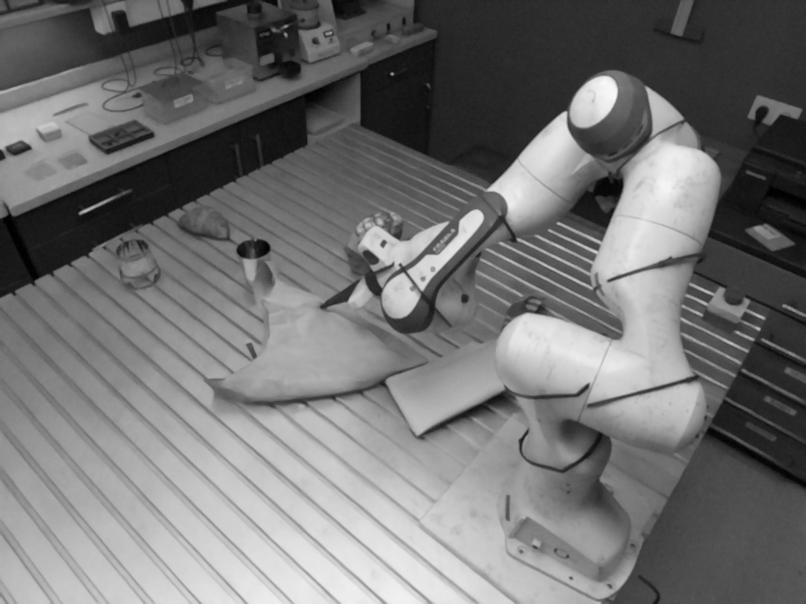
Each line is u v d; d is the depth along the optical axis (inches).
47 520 36.90
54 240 68.53
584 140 29.24
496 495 38.78
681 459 42.05
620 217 28.15
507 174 35.04
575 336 28.25
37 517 37.49
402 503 38.77
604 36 91.27
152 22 88.71
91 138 71.31
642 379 26.44
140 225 74.85
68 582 34.25
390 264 40.30
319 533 37.09
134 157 70.57
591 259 58.02
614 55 91.74
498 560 35.66
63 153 70.21
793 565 73.14
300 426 42.97
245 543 36.43
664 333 26.71
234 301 52.29
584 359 27.47
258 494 39.34
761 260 67.46
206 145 78.84
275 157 89.50
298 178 67.01
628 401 26.54
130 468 39.80
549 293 54.19
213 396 44.42
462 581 35.26
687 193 26.66
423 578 35.31
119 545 35.98
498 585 34.67
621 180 34.51
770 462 82.81
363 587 35.26
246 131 82.93
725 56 81.78
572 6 92.13
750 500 79.54
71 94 81.61
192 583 34.55
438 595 34.63
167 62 90.50
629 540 36.48
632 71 91.18
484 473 39.93
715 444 85.93
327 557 36.48
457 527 37.09
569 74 98.12
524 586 34.59
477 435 42.81
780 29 75.99
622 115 27.74
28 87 78.41
